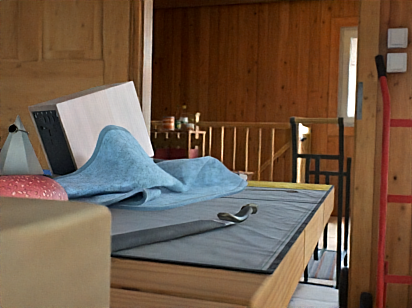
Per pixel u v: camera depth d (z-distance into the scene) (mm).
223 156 5416
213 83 5429
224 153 5412
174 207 331
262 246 221
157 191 352
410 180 1987
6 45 2392
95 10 2312
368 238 2027
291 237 243
